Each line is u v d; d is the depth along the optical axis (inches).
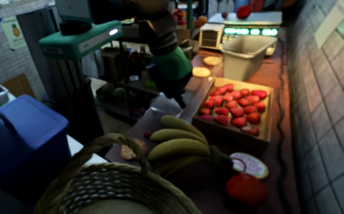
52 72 34.38
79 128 42.93
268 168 14.01
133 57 68.90
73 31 27.00
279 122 17.52
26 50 81.95
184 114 21.74
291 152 14.88
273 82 23.89
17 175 13.41
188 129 14.46
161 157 13.33
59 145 16.28
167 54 12.78
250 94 21.47
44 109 18.42
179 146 12.93
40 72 35.62
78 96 40.53
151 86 52.25
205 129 18.30
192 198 13.20
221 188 13.38
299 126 17.55
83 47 26.41
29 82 87.26
